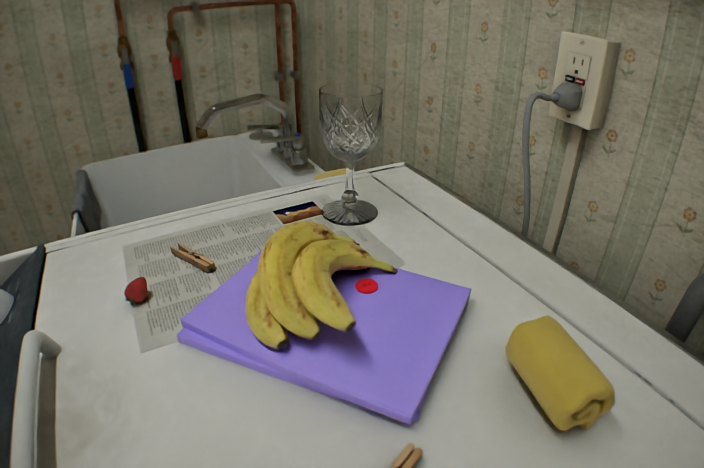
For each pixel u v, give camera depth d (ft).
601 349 1.252
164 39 3.524
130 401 1.068
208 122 2.872
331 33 3.653
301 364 1.137
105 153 3.725
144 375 1.150
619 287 1.819
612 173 1.722
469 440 1.002
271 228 1.859
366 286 1.413
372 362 1.147
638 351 1.251
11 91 3.044
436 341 1.215
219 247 1.727
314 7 3.813
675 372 1.164
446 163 2.742
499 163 2.326
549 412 0.965
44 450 0.904
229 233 1.820
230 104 2.891
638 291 1.732
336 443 0.998
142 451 0.943
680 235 1.502
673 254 1.546
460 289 1.418
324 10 3.655
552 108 1.786
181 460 0.933
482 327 1.350
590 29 1.613
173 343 1.265
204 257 1.599
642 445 0.950
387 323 1.279
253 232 1.829
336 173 2.898
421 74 2.719
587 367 0.966
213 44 3.762
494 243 1.801
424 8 2.504
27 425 0.833
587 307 1.444
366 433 1.024
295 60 4.075
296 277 1.159
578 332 1.320
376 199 2.104
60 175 3.590
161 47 3.545
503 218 2.408
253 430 1.021
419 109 2.842
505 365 1.211
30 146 3.333
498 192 2.392
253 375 1.174
